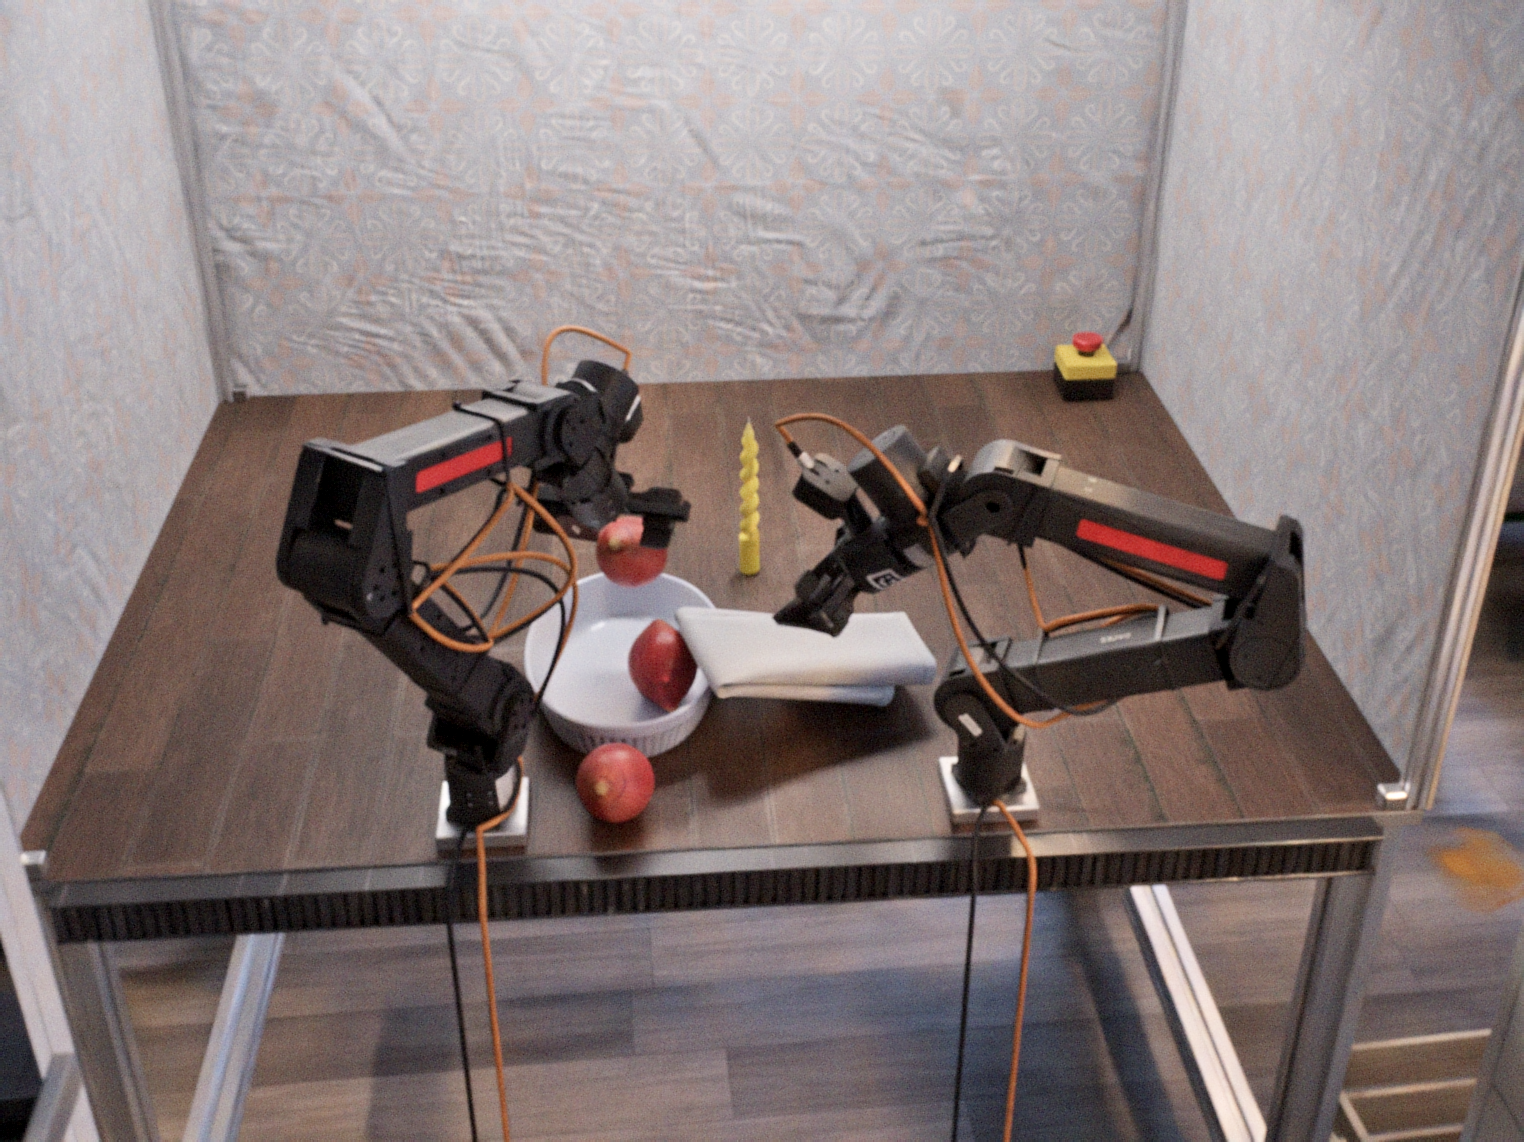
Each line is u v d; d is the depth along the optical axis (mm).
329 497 1306
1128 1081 2343
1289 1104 1778
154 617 1850
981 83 2201
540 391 1457
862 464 1433
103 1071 1614
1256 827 1554
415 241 2245
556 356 2340
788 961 2541
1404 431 1583
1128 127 2245
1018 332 2378
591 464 1516
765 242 2284
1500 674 3191
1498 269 1399
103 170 1852
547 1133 2264
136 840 1531
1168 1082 2341
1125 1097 2319
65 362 1707
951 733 1671
